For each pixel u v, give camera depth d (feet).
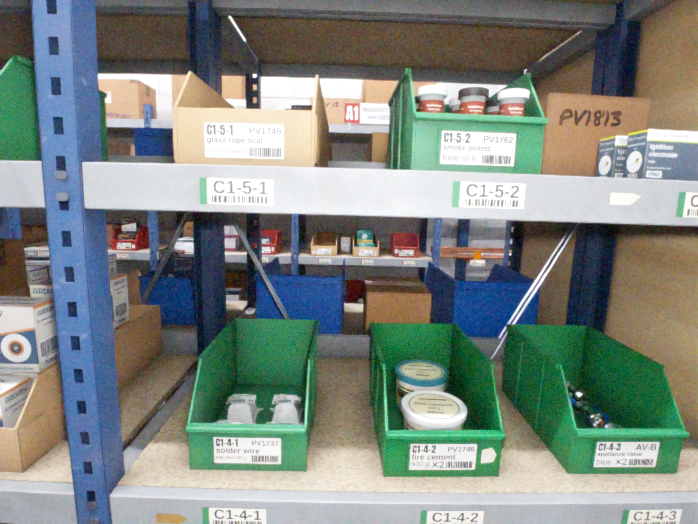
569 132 2.033
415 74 4.029
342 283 3.386
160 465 1.704
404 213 1.363
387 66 3.994
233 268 9.381
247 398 2.046
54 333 1.911
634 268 2.575
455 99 1.656
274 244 7.870
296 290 3.175
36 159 1.670
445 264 9.424
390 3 2.552
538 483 1.658
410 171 1.342
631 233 2.611
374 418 2.102
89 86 1.354
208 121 1.403
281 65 4.001
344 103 7.392
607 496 1.586
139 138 3.311
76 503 1.523
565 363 2.460
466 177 1.346
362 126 7.477
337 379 2.583
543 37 3.141
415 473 1.682
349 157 9.014
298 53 3.694
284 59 3.868
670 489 1.623
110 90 7.675
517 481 1.668
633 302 2.576
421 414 1.763
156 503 1.529
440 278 3.568
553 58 3.414
